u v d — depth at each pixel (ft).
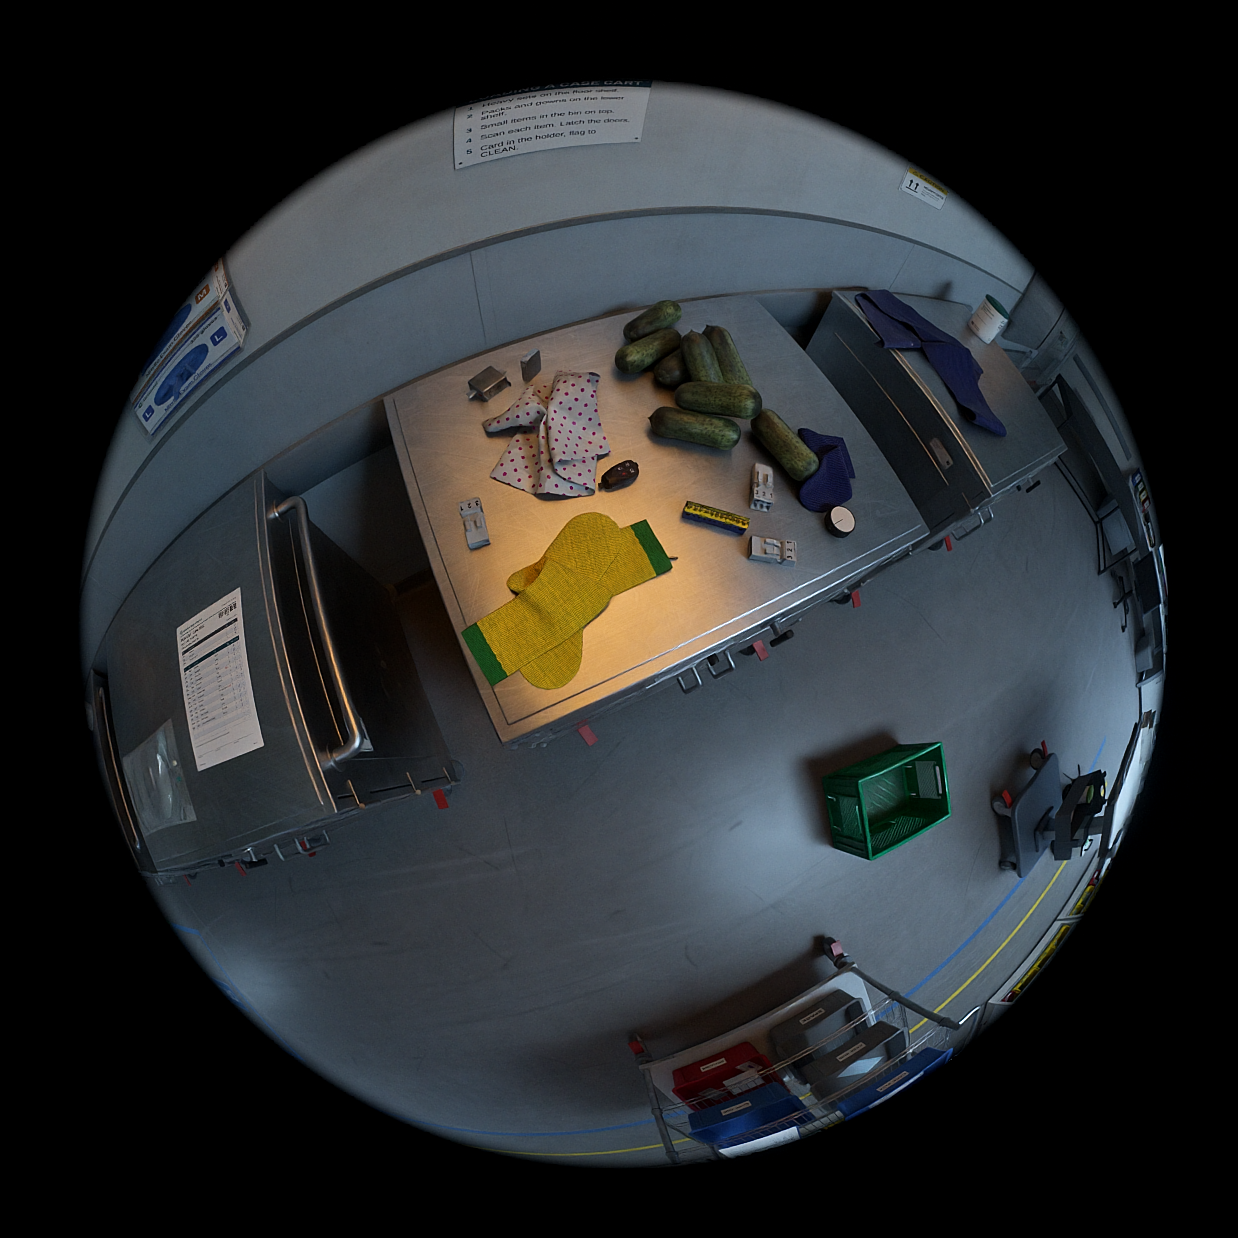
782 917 4.857
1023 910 4.811
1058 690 5.887
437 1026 4.103
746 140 1.401
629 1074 4.102
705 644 2.207
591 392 2.196
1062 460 7.030
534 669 2.100
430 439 2.350
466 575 2.187
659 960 4.652
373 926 4.435
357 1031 3.810
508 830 4.930
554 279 2.372
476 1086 3.775
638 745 5.265
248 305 1.256
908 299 3.174
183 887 3.823
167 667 1.898
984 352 3.167
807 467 2.289
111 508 1.285
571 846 4.942
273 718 1.938
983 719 5.634
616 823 5.042
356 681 2.911
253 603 2.062
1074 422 4.769
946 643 5.857
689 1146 3.332
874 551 2.401
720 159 1.614
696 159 1.605
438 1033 4.064
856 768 5.206
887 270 3.027
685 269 2.656
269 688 1.970
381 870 4.651
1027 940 4.568
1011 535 6.507
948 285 3.297
